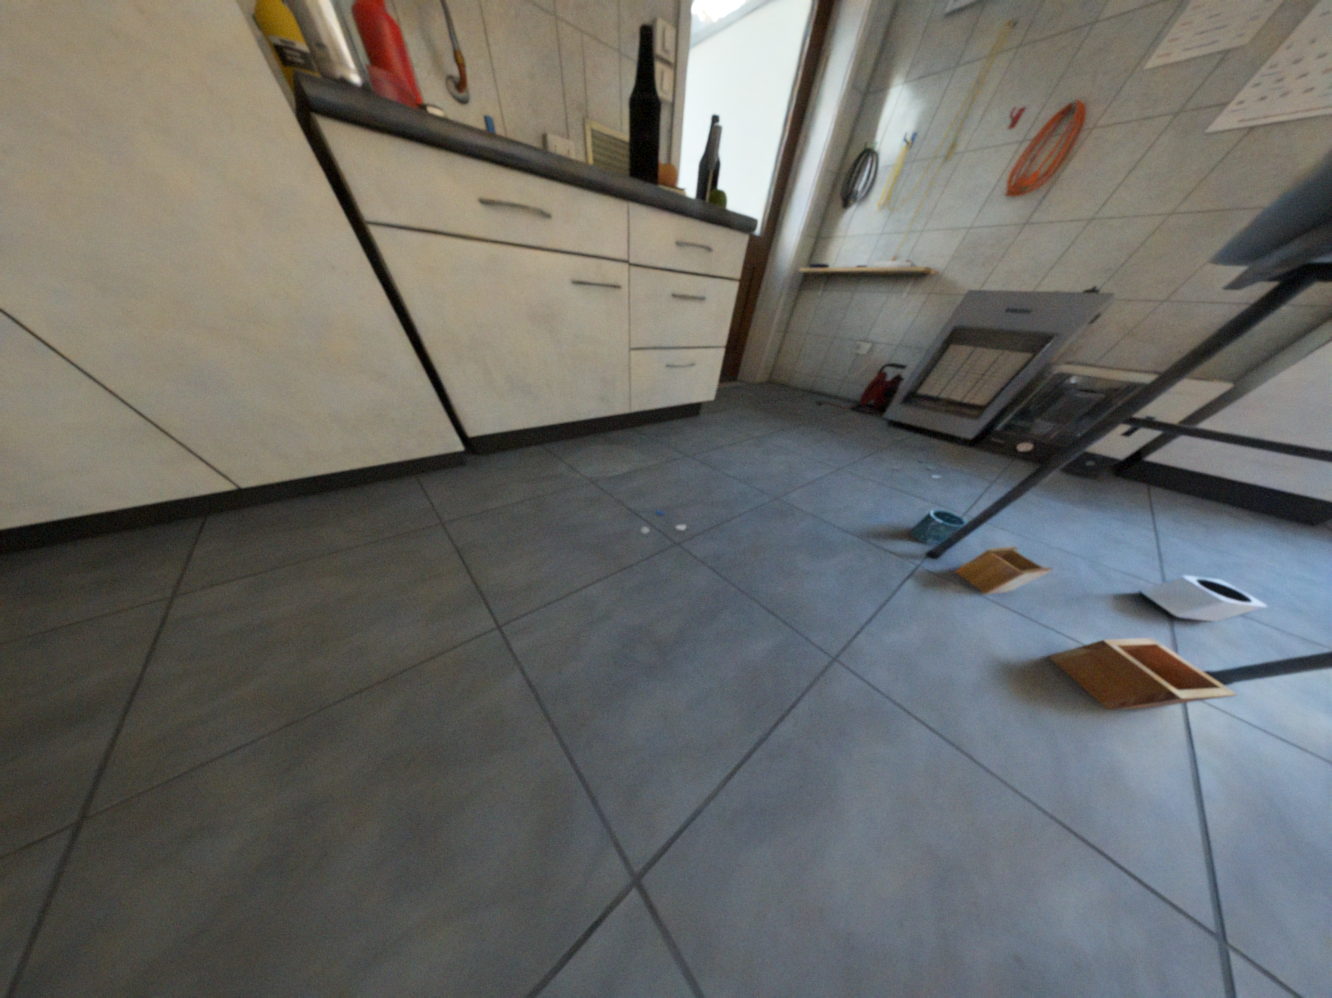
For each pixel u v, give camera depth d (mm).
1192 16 950
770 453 1288
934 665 540
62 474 549
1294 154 940
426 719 424
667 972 276
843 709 470
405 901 299
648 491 968
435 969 270
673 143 1169
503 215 701
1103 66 1076
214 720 408
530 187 697
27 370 471
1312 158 927
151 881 299
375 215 599
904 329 1782
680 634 558
